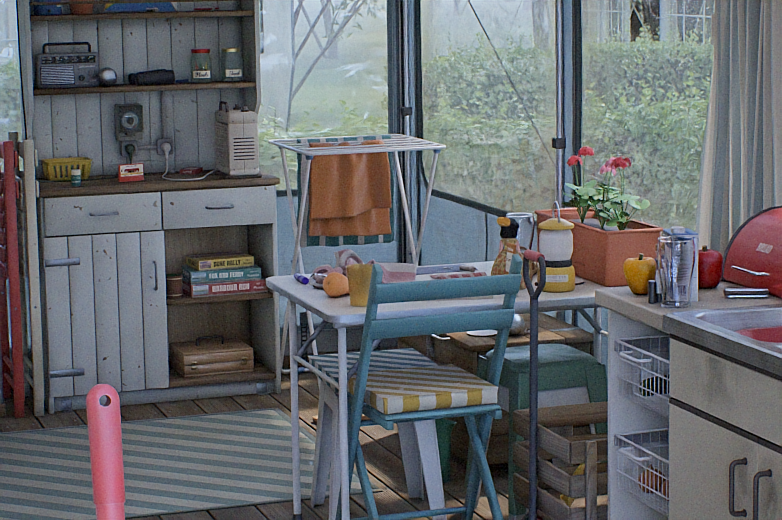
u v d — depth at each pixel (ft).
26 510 19.432
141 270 23.658
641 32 83.699
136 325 23.725
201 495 19.870
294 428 18.699
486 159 37.063
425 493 19.852
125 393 23.962
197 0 24.087
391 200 25.370
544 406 18.299
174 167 24.921
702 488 13.864
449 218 25.095
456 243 24.881
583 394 18.443
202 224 23.801
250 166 24.013
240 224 23.956
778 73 16.567
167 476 20.620
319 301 17.376
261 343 25.034
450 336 20.498
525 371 18.221
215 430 22.591
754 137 16.867
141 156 24.761
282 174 36.446
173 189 23.650
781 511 12.817
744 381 13.180
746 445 13.211
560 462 19.561
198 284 24.095
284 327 25.095
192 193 23.707
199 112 24.920
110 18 23.763
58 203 23.206
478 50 56.607
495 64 56.008
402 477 20.473
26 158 22.947
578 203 18.879
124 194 23.448
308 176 23.755
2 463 21.266
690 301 14.643
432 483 18.571
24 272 23.255
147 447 21.857
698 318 14.085
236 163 23.951
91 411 5.361
